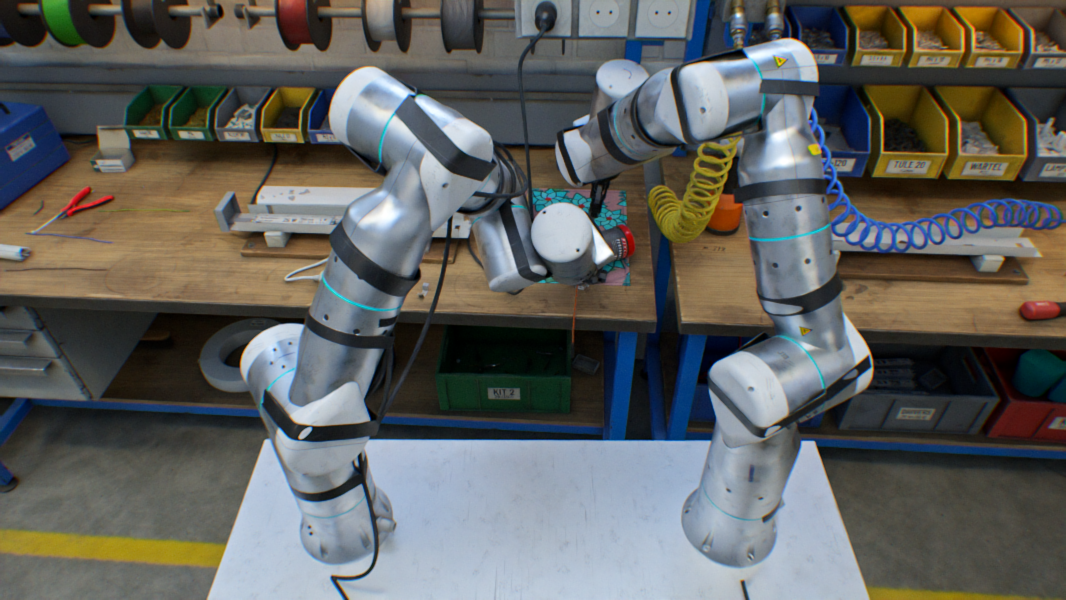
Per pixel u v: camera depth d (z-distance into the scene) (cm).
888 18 160.3
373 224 78.4
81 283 156.6
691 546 117.9
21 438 236.5
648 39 119.0
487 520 122.2
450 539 119.6
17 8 164.6
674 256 160.0
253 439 234.5
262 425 238.8
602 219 171.2
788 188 86.6
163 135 181.6
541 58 185.2
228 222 164.8
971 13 160.6
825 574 113.8
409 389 223.5
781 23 109.4
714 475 107.0
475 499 125.3
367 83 79.5
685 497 124.8
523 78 180.7
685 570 114.7
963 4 160.5
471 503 124.7
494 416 214.7
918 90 173.5
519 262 111.8
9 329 173.1
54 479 224.1
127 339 205.3
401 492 126.6
